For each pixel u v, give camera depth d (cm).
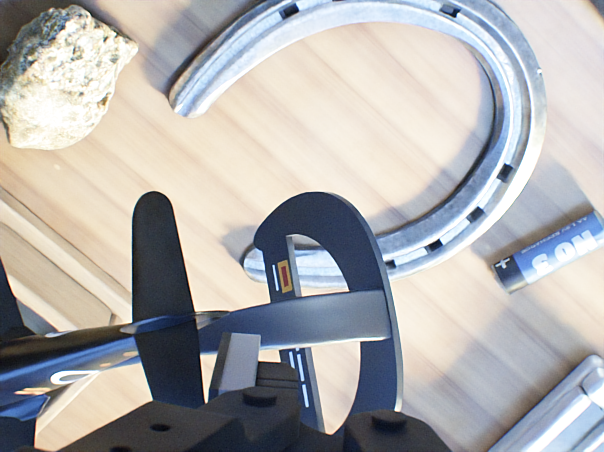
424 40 46.4
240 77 46.8
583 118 47.8
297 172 48.4
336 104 47.3
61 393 47.0
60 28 42.9
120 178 48.4
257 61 46.0
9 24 45.8
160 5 45.7
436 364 52.0
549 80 47.1
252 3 45.7
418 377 52.2
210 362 51.7
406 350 51.7
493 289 50.6
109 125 47.5
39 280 46.4
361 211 49.1
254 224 49.3
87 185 48.5
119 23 45.9
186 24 46.0
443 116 47.6
